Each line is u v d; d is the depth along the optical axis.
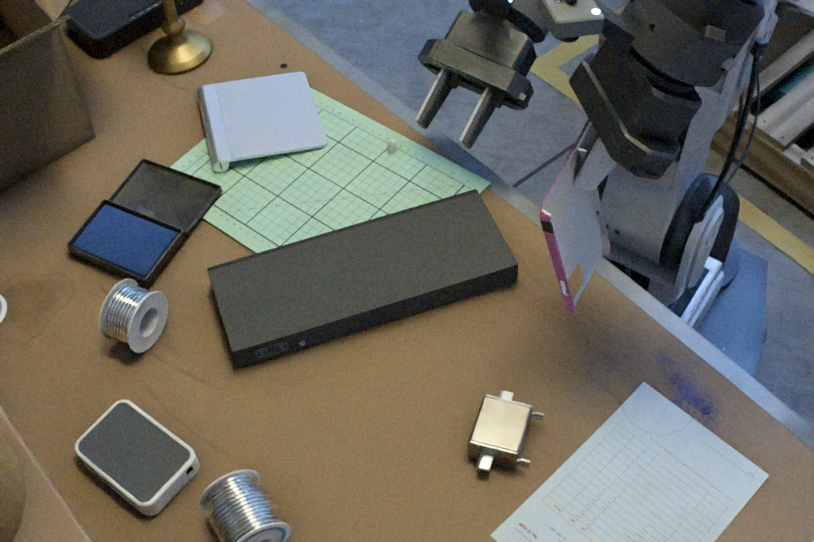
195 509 0.865
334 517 0.857
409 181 1.092
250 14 1.292
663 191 1.318
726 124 2.263
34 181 1.120
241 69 1.223
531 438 0.899
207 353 0.967
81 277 1.030
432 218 1.022
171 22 1.198
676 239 1.355
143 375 0.953
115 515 0.861
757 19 0.672
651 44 0.691
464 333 0.972
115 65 1.241
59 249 1.055
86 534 0.453
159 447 0.878
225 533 0.802
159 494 0.849
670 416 0.904
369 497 0.869
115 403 0.907
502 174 2.324
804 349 1.996
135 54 1.253
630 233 1.388
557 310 0.985
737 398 0.914
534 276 1.011
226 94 1.167
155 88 1.209
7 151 1.082
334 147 1.128
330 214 1.067
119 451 0.876
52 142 1.119
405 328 0.978
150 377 0.952
